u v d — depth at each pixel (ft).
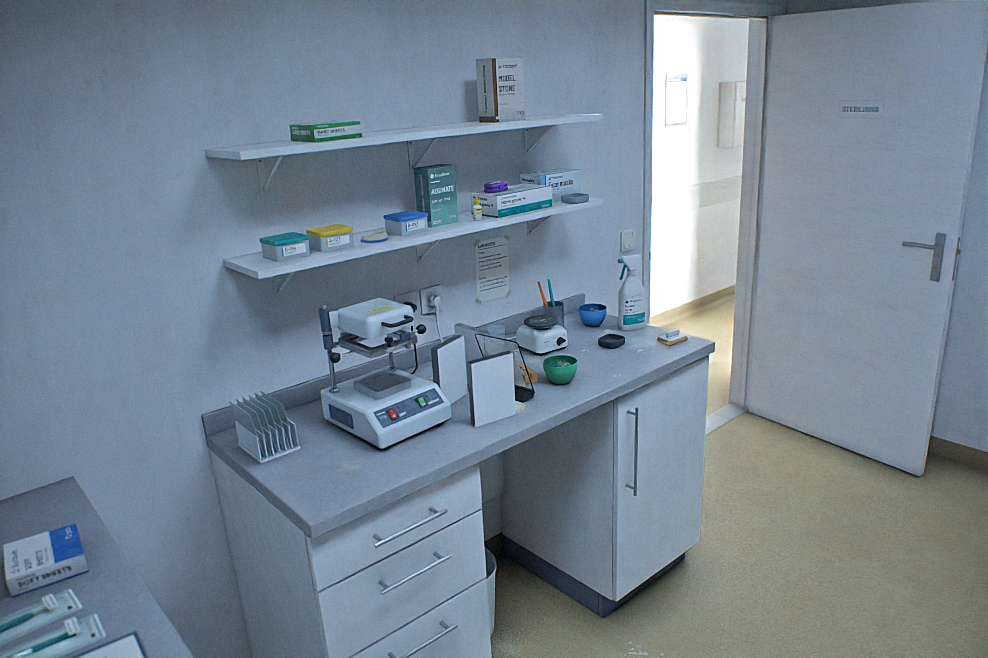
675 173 16.777
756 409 12.791
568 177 8.193
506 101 7.249
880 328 10.587
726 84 17.036
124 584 4.438
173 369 6.158
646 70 9.251
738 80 17.665
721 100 17.238
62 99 5.194
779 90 11.046
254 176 6.265
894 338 10.445
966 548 8.978
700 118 16.968
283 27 6.146
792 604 8.247
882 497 10.178
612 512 7.655
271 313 6.642
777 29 10.835
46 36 5.041
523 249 8.551
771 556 9.096
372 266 7.245
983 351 10.255
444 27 7.194
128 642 3.933
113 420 5.917
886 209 10.120
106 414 5.870
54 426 5.627
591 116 7.786
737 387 13.180
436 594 6.094
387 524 5.580
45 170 5.221
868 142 10.111
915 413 10.428
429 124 7.326
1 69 4.909
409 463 5.794
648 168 9.685
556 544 8.515
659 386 7.608
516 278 8.577
